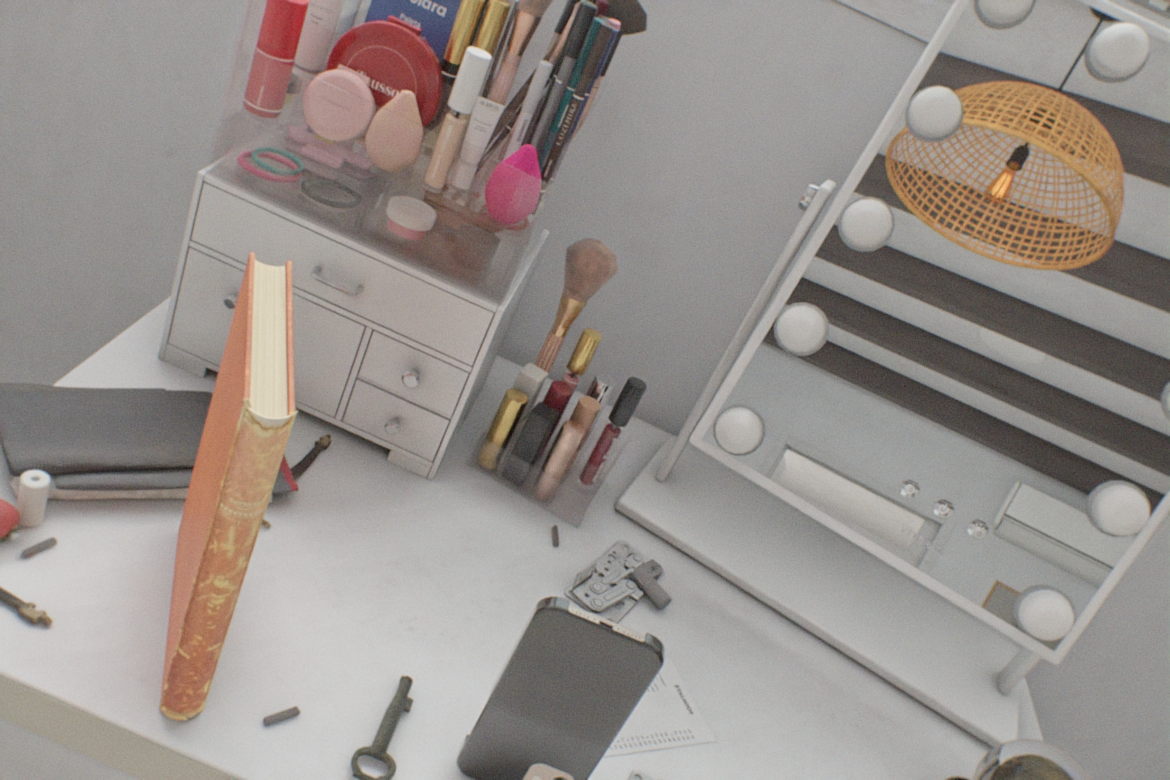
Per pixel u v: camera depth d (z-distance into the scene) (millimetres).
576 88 710
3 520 610
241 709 591
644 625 779
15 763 601
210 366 812
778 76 873
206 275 772
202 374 817
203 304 785
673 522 879
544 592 767
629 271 984
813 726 759
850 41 849
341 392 799
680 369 1022
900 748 775
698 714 724
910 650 858
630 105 909
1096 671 1095
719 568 858
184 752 557
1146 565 1024
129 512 679
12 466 639
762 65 872
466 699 658
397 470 817
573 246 808
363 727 612
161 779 569
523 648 552
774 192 921
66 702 556
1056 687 1115
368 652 659
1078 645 1084
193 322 795
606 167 940
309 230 738
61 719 562
